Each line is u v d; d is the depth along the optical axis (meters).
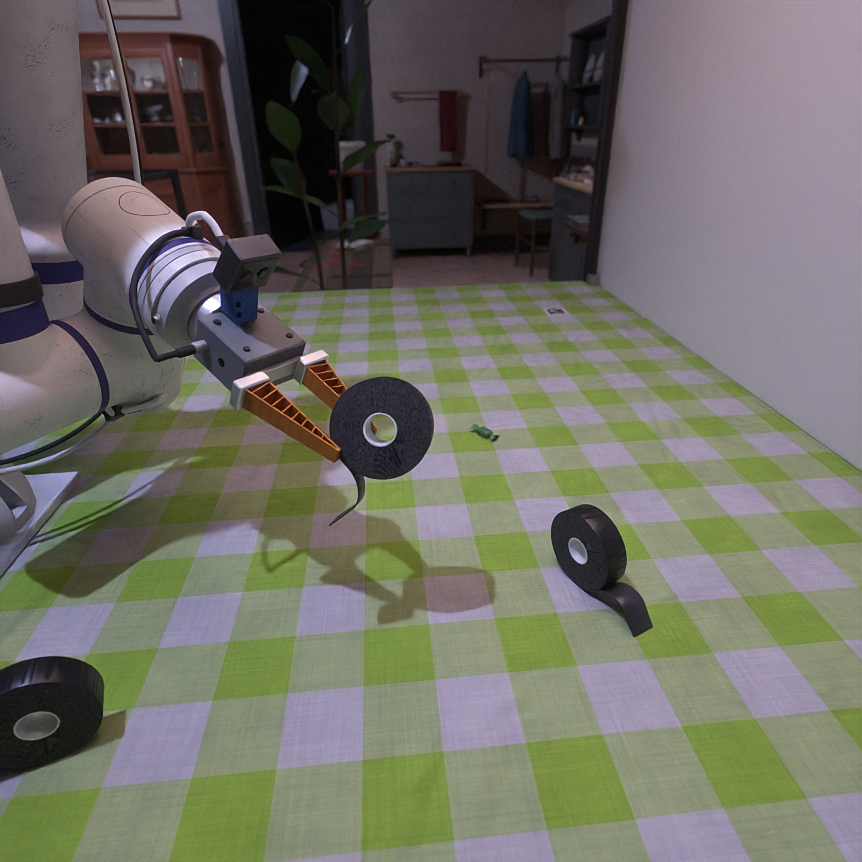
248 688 0.490
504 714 0.465
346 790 0.414
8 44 0.502
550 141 5.111
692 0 1.104
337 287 2.602
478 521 0.689
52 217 0.608
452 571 0.613
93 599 0.584
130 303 0.515
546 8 5.012
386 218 5.727
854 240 0.762
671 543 0.649
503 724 0.457
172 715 0.468
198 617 0.561
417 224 5.330
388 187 5.159
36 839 0.388
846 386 0.789
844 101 0.764
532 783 0.416
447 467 0.798
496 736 0.448
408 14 4.952
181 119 4.747
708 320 1.115
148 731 0.456
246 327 0.501
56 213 0.609
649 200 1.326
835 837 0.382
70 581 0.608
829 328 0.813
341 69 9.690
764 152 0.927
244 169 5.393
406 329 1.333
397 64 5.119
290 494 0.745
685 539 0.655
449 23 5.006
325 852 0.379
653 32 1.261
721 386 1.025
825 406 0.829
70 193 0.611
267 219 5.664
